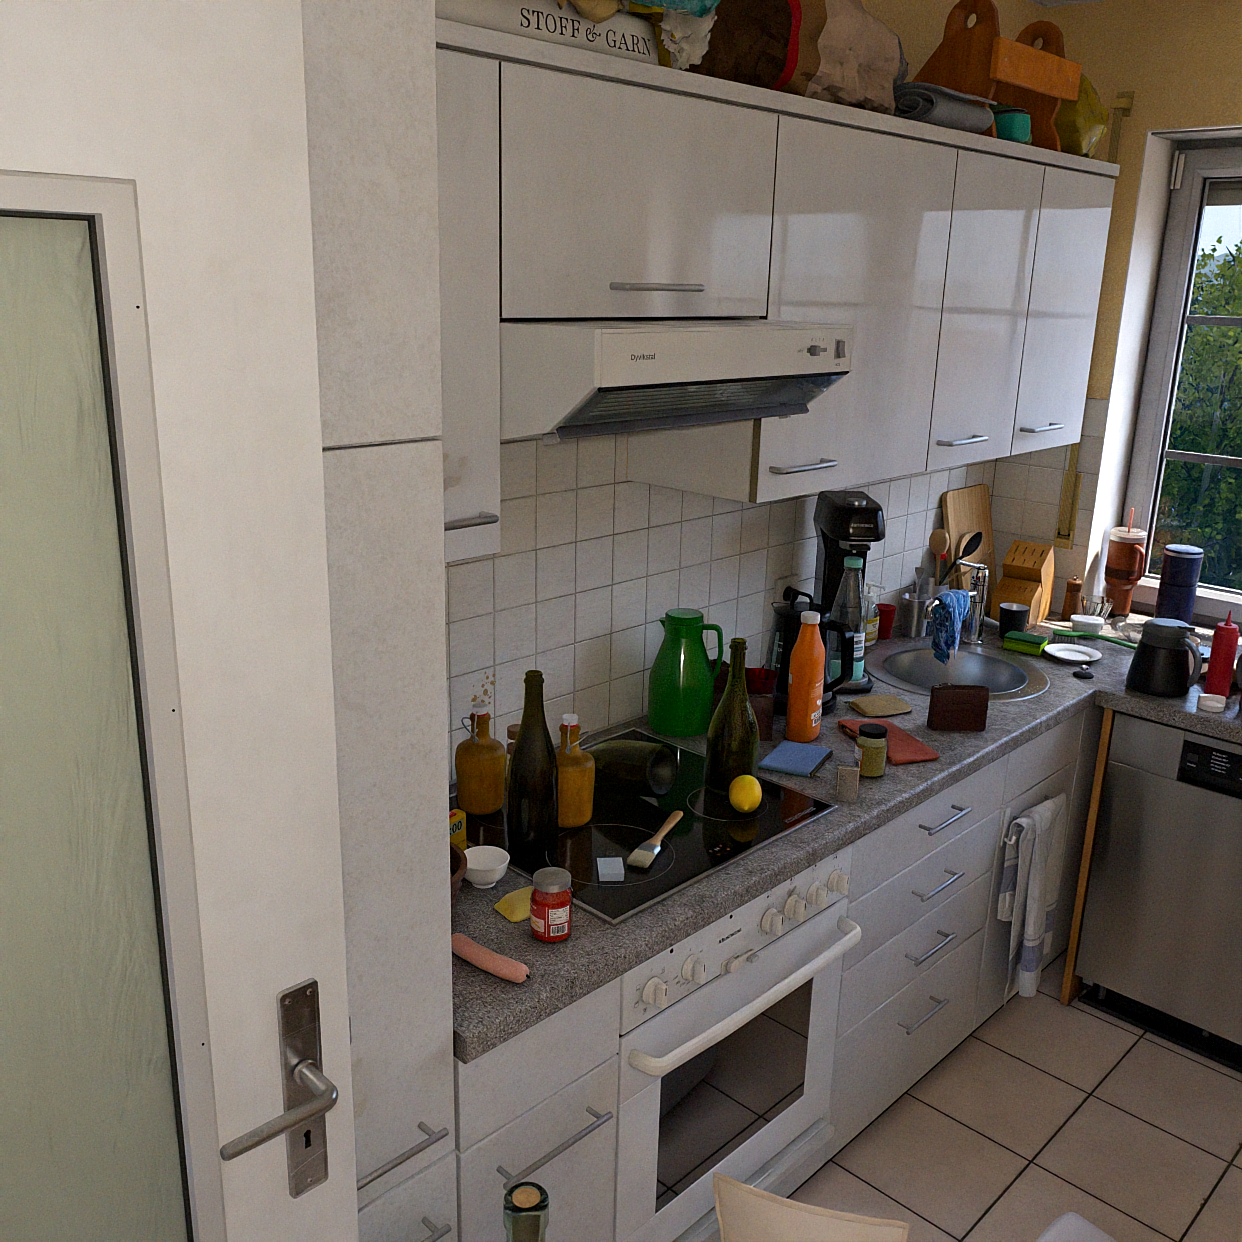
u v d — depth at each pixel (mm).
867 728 2225
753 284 1967
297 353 937
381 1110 1386
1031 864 2613
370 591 1214
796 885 1977
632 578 2399
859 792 2164
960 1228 2274
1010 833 2575
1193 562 3181
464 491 1614
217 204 865
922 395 2442
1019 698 2672
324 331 1111
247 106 865
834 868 2060
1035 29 2624
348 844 1264
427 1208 1479
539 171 1588
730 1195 1855
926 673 3039
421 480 1230
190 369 878
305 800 1037
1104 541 3381
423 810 1332
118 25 791
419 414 1210
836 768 2268
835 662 2684
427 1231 1489
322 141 1068
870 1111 2391
